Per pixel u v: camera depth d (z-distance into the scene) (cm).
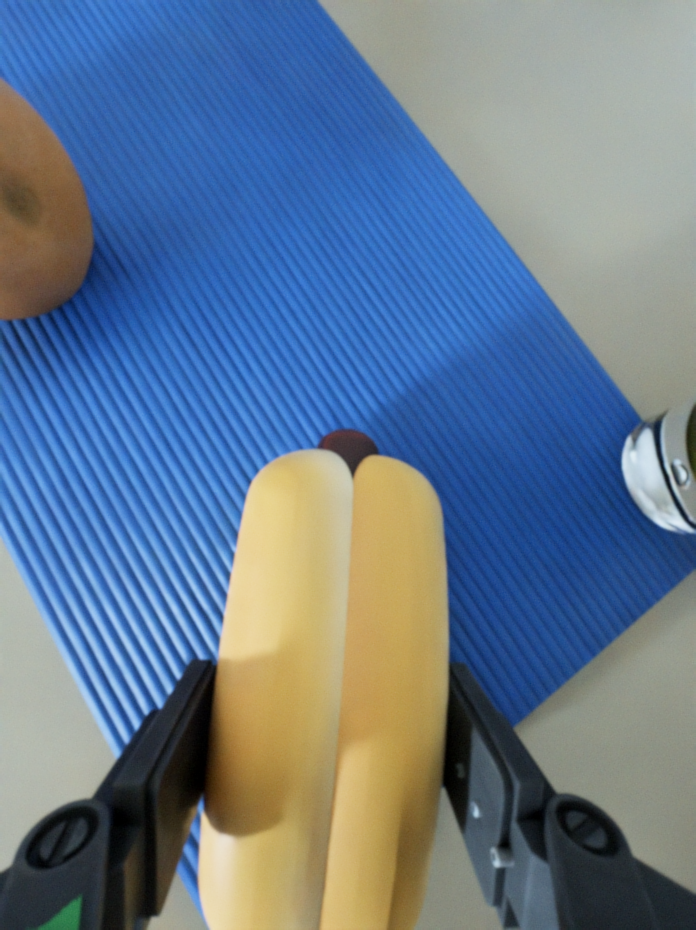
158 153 15.1
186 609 12.0
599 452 14.6
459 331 15.0
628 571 13.8
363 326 14.6
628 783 12.7
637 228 17.5
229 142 15.6
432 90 17.8
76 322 13.4
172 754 6.8
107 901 5.4
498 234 16.1
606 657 13.5
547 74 18.9
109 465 12.6
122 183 14.7
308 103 16.4
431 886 11.6
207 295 14.1
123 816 6.0
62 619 11.6
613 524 14.1
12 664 11.6
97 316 13.6
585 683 13.2
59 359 13.1
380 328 14.6
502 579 13.2
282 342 14.1
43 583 11.7
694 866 12.4
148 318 13.7
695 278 17.3
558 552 13.6
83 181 14.5
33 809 10.9
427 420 14.1
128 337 13.5
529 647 12.9
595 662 13.4
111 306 13.7
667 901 5.3
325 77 16.8
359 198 15.7
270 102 16.2
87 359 13.2
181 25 16.5
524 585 13.3
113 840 5.8
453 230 15.9
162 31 16.4
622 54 19.8
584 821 6.1
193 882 10.6
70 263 11.3
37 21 15.8
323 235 15.2
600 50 19.6
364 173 16.0
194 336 13.8
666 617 14.0
